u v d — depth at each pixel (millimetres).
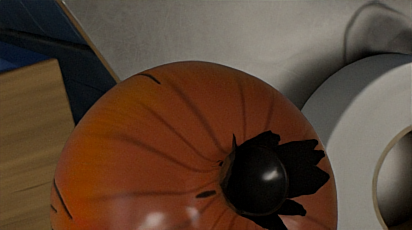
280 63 624
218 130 236
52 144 789
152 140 235
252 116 240
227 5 609
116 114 243
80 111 1224
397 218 664
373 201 596
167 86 244
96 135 243
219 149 233
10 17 1172
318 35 627
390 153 654
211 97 240
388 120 589
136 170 233
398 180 659
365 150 588
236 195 220
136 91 246
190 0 603
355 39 634
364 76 598
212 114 237
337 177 587
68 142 255
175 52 606
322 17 626
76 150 246
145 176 232
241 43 615
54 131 787
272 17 617
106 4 591
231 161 210
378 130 588
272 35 620
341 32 631
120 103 245
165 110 238
